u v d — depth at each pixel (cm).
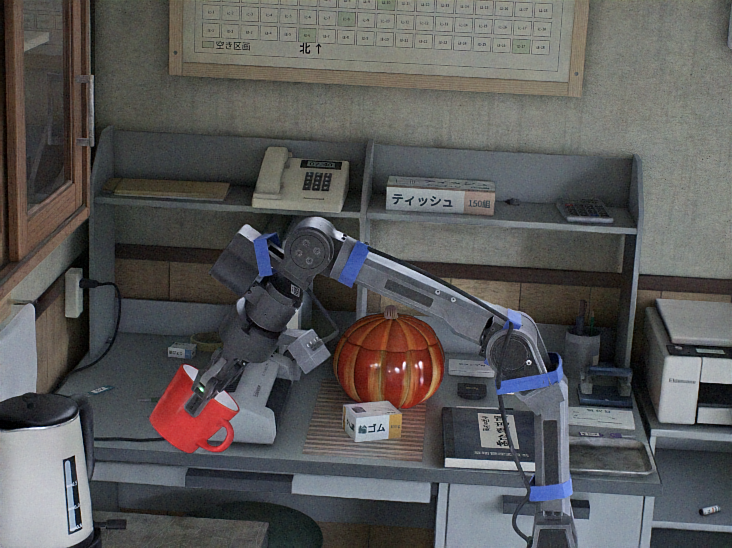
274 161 323.3
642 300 340.9
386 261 185.2
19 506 209.5
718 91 327.5
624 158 330.4
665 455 343.8
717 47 324.9
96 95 336.4
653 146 331.6
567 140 332.4
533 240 339.0
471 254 340.8
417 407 309.1
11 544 210.7
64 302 322.0
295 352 186.7
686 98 328.3
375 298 344.8
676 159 332.1
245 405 285.5
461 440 287.6
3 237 184.2
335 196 318.9
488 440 288.2
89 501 217.1
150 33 331.9
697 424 307.6
